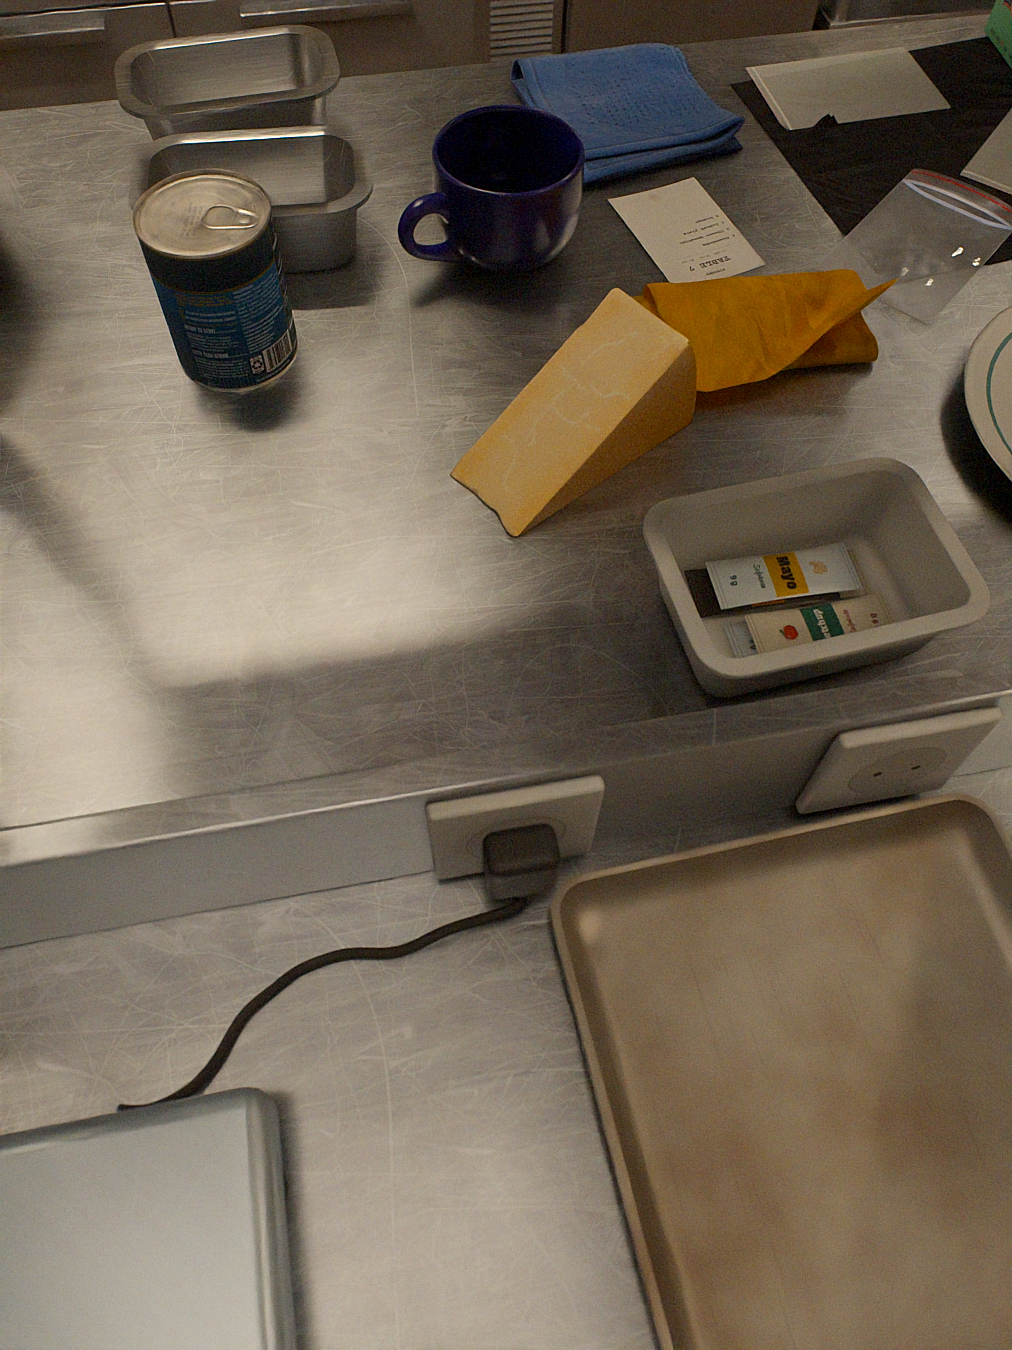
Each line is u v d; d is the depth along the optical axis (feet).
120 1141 1.446
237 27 6.774
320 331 2.517
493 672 2.030
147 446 2.322
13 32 6.490
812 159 2.882
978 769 1.908
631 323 2.172
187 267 2.117
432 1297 1.495
